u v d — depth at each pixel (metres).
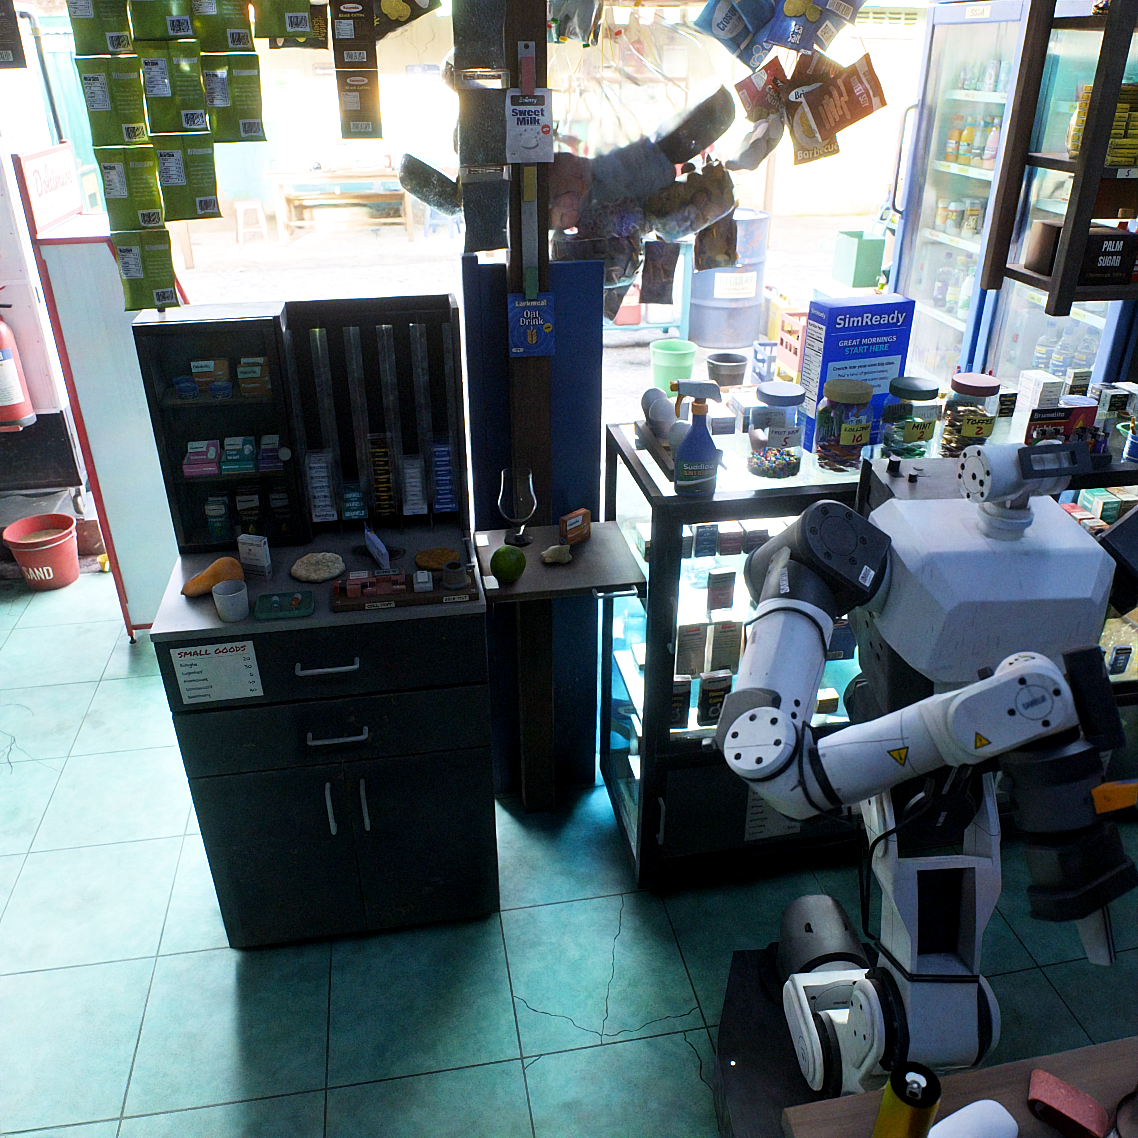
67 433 3.703
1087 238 1.851
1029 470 1.046
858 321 1.934
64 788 2.695
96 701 3.061
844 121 2.390
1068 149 1.931
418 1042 2.005
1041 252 1.989
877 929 2.269
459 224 10.971
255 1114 1.859
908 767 0.922
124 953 2.196
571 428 2.215
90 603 3.610
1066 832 0.868
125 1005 2.073
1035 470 1.048
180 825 2.570
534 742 2.503
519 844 2.518
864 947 2.016
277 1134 1.824
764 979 1.923
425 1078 1.932
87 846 2.498
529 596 1.886
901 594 1.116
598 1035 2.022
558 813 2.622
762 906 2.334
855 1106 1.079
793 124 2.395
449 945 2.229
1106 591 1.110
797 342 5.266
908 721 0.924
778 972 1.919
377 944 2.230
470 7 1.558
